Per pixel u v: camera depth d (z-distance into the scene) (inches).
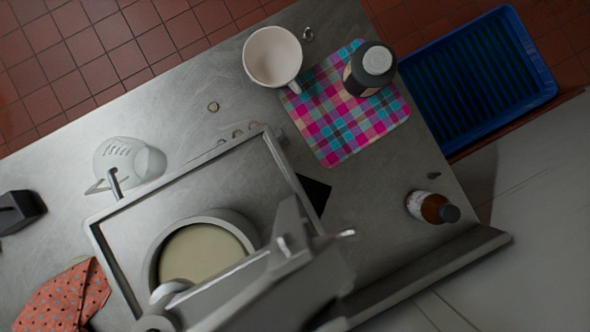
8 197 24.96
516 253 23.04
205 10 60.12
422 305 22.96
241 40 27.23
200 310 10.56
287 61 26.68
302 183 26.71
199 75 27.12
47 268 26.52
